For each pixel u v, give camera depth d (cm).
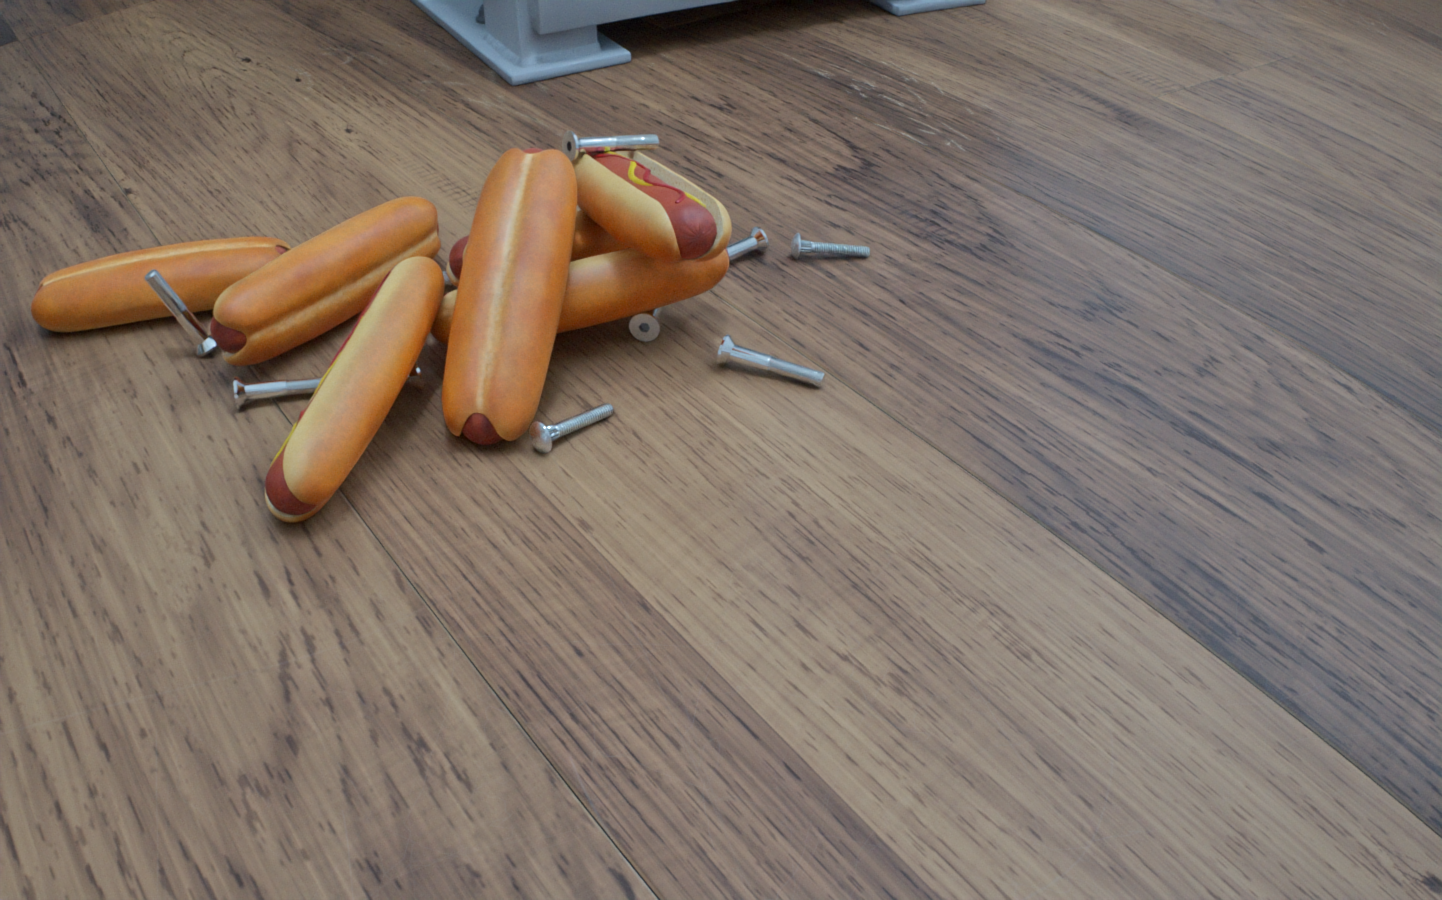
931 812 38.5
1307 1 107.0
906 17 98.5
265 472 54.0
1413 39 100.4
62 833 39.1
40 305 62.9
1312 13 103.9
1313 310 61.2
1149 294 62.7
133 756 41.7
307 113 87.0
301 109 87.7
